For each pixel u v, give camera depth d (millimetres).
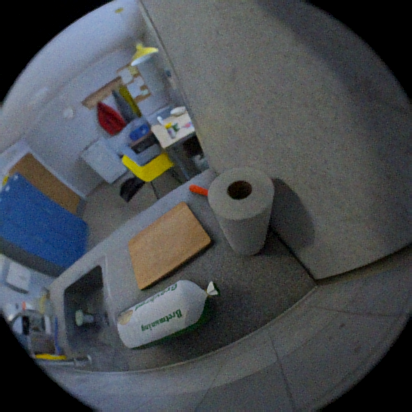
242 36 91
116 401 63
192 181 618
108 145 2518
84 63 1052
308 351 82
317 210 182
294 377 57
